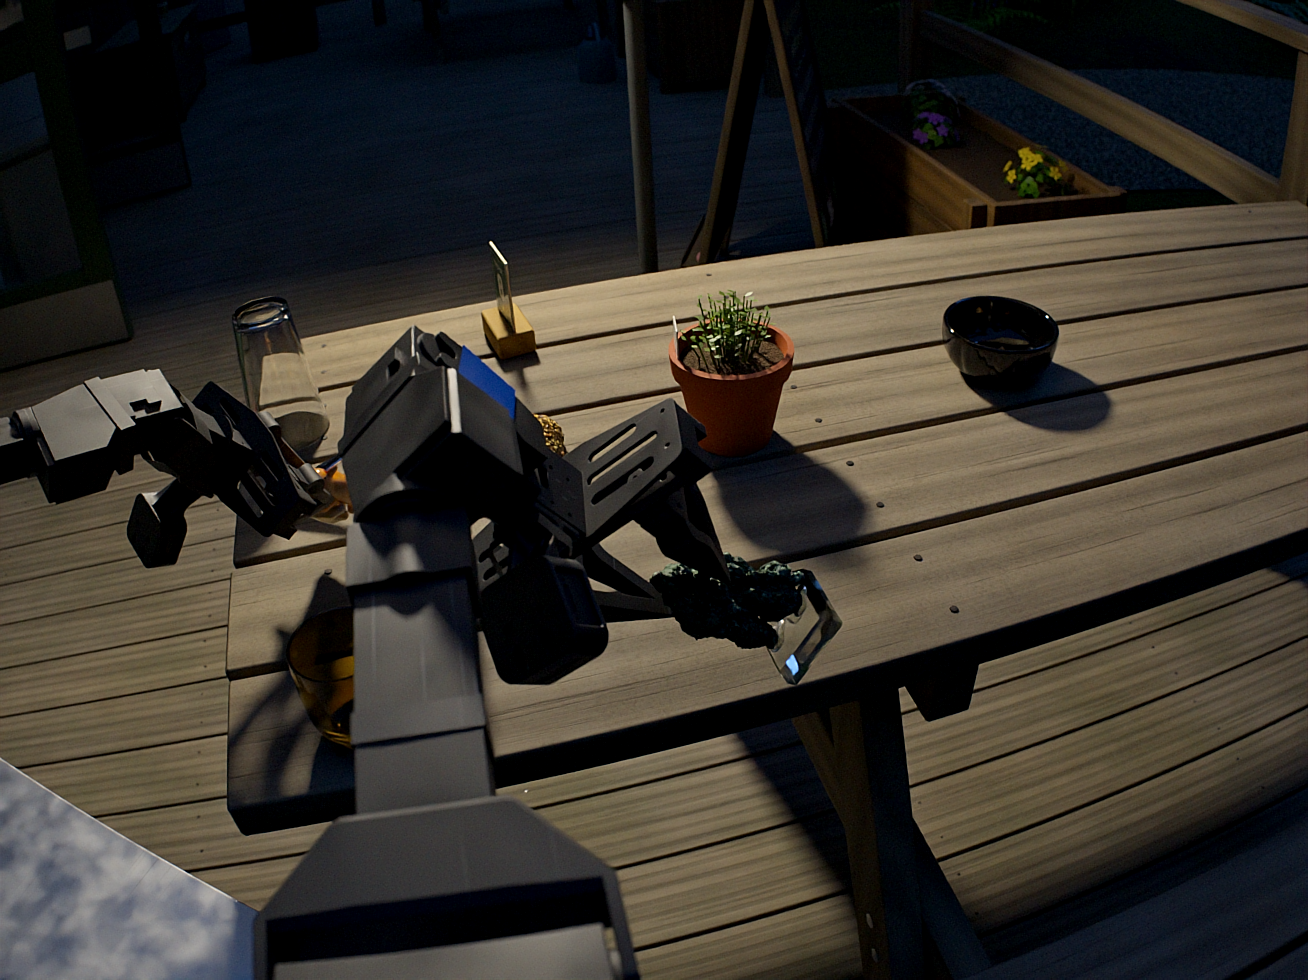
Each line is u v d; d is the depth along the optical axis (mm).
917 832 1044
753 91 2792
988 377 1080
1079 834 1468
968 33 2880
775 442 1036
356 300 3049
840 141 2997
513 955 246
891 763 927
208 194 4031
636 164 1983
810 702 795
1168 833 1445
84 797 1582
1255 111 4400
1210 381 1100
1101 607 840
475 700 319
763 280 1325
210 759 1662
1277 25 1659
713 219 2534
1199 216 1501
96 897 707
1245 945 836
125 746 1681
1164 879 1379
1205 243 1414
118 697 1786
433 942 267
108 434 616
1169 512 917
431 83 5138
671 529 529
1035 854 1449
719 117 4311
